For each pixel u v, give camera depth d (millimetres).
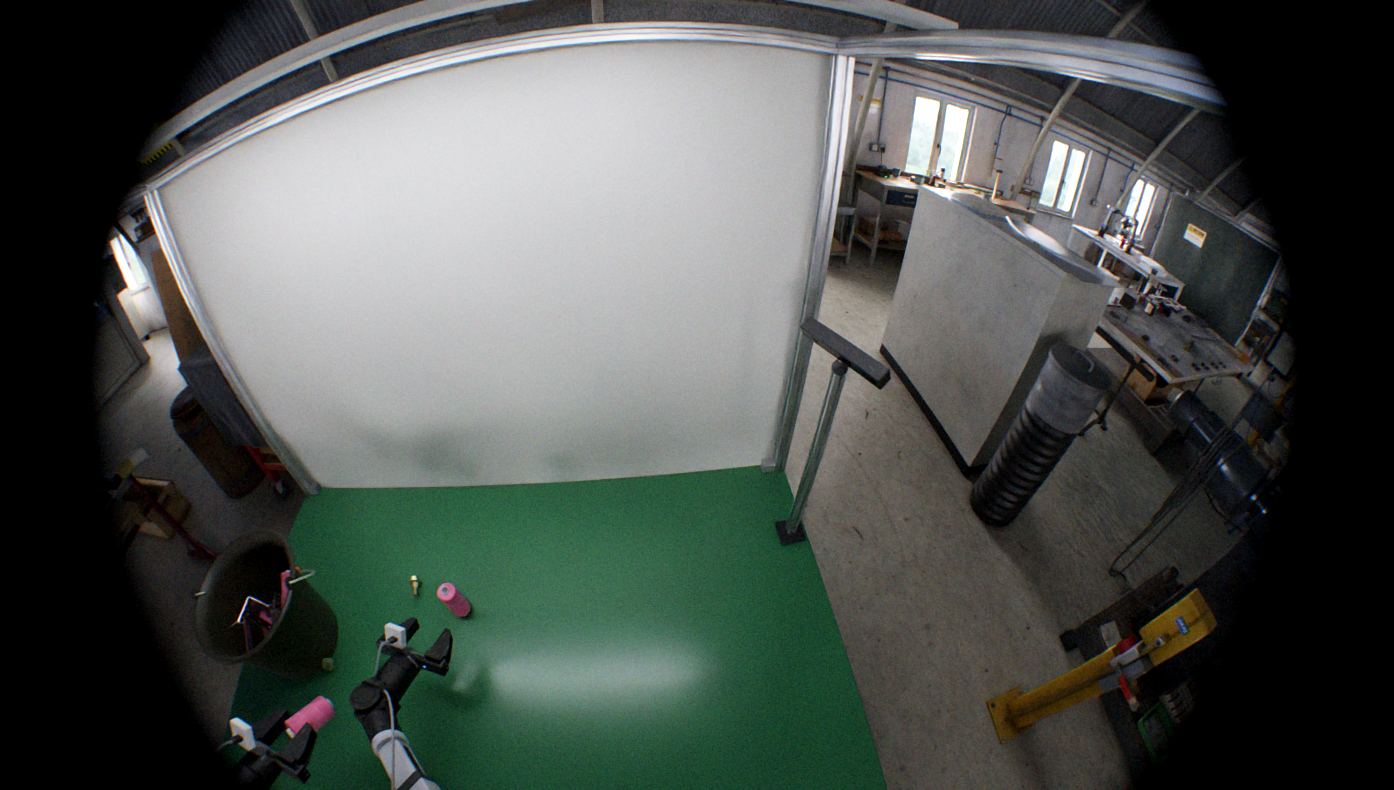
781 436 1042
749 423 1038
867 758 569
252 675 527
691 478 1106
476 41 438
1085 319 1432
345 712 547
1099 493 1858
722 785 550
